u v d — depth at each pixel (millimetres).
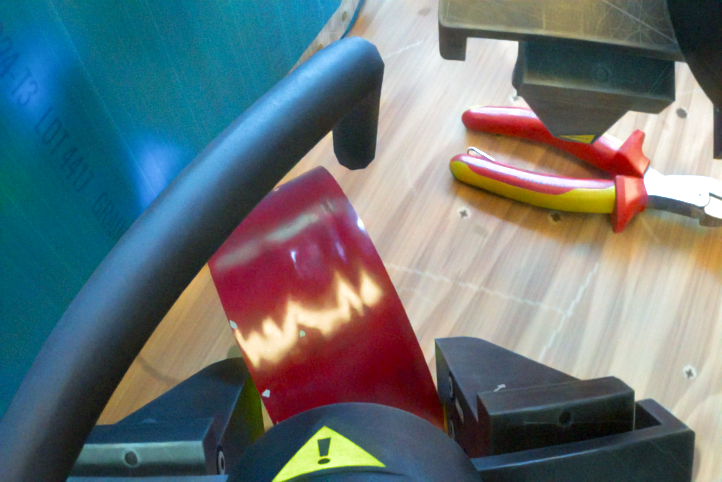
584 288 299
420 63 373
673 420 127
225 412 163
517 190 312
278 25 316
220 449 144
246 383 189
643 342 283
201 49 270
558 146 328
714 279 293
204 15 262
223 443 149
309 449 99
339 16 370
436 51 376
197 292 317
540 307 297
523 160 335
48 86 200
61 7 192
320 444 100
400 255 316
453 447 114
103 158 240
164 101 261
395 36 385
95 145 233
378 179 338
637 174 305
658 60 124
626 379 276
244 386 186
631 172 306
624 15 115
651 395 271
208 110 292
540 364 178
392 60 376
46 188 217
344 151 73
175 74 261
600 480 122
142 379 298
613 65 126
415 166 339
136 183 265
